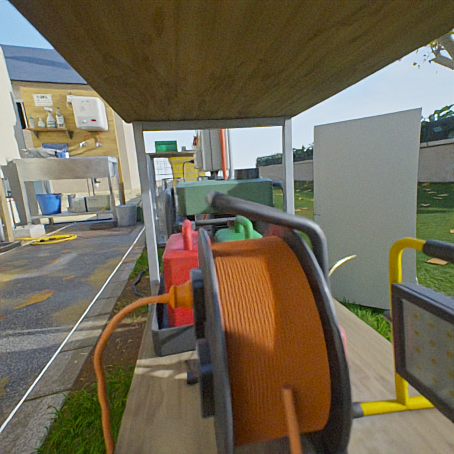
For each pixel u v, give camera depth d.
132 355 0.994
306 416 0.308
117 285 1.644
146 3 0.334
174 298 0.360
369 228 1.173
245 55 0.479
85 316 1.310
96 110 3.921
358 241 1.198
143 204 0.968
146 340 0.674
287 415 0.279
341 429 0.290
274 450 0.409
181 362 0.587
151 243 0.989
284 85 0.658
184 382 0.535
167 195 1.109
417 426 0.442
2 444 0.747
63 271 1.996
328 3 0.363
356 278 1.225
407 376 0.417
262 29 0.403
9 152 3.800
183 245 0.683
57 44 0.424
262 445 0.416
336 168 1.189
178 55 0.463
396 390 0.464
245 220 0.715
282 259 0.340
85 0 0.329
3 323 1.338
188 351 0.619
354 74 0.636
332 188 1.207
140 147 0.944
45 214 3.805
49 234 3.517
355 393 0.494
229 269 0.326
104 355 1.012
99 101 3.939
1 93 3.848
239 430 0.292
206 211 1.170
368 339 0.632
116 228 3.597
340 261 0.567
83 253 2.447
